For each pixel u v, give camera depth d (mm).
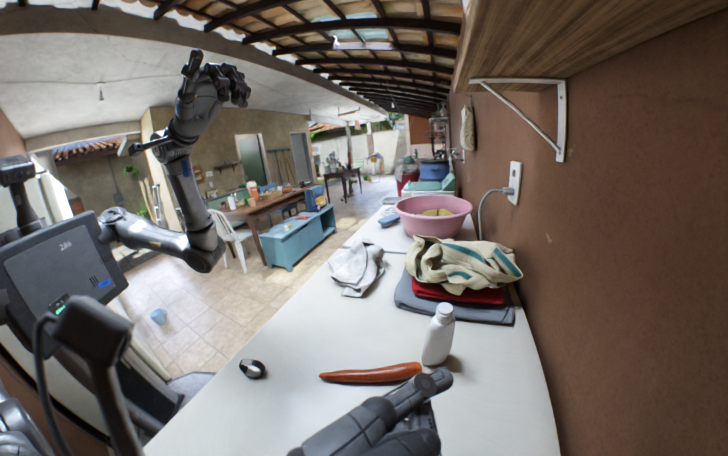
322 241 2907
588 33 77
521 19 92
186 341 1244
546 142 286
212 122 3253
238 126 3838
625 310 105
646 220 92
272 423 211
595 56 104
